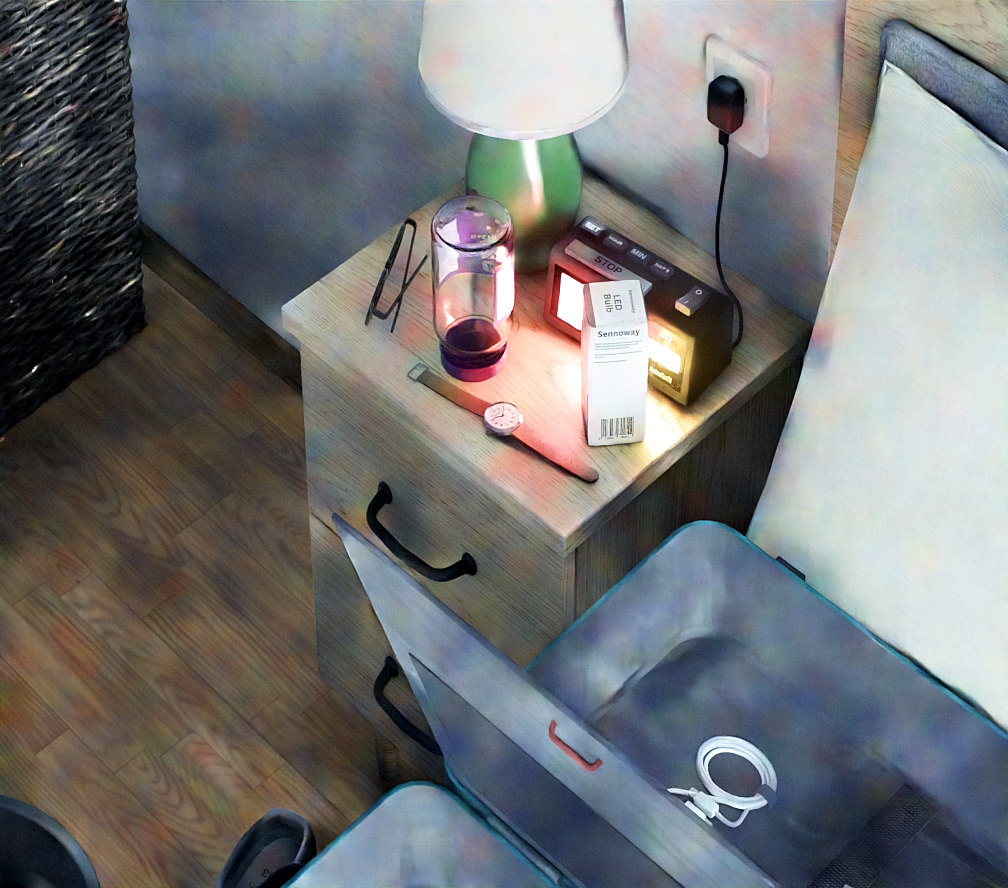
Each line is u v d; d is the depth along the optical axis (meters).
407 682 2.794
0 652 3.168
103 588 3.243
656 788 1.688
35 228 3.336
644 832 1.779
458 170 3.047
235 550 3.289
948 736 2.195
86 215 3.403
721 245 2.745
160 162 3.562
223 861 2.950
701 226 2.757
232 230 3.484
